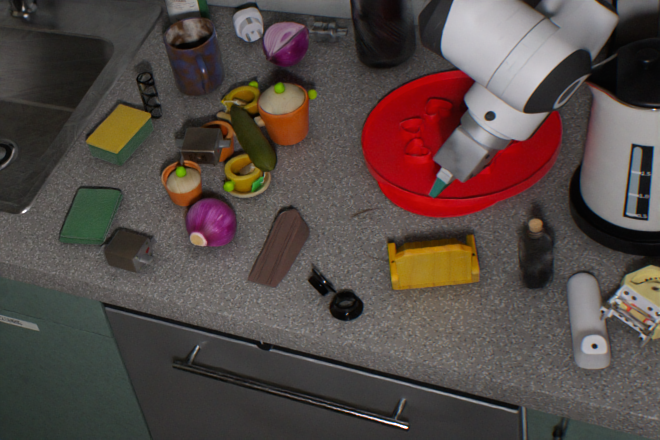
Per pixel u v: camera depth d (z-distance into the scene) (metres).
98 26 2.183
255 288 1.683
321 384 1.739
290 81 1.952
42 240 1.857
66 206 1.894
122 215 1.848
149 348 1.895
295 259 1.700
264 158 1.746
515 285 1.574
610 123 1.480
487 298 1.572
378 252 1.669
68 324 1.973
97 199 1.855
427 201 1.697
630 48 1.491
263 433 1.912
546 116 1.475
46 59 2.267
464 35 1.373
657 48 1.477
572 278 1.538
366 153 1.797
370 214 1.719
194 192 1.805
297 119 1.812
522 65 1.348
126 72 2.078
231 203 1.805
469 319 1.558
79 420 2.200
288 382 1.776
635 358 1.460
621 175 1.506
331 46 1.983
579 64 1.348
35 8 2.266
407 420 1.701
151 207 1.843
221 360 1.820
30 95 2.356
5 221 1.907
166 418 2.028
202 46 1.918
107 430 2.174
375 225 1.703
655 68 1.454
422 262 1.553
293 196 1.781
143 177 1.892
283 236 1.706
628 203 1.523
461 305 1.575
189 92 1.984
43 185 1.936
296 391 1.783
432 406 1.650
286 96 1.806
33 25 2.238
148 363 1.929
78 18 2.216
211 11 2.130
